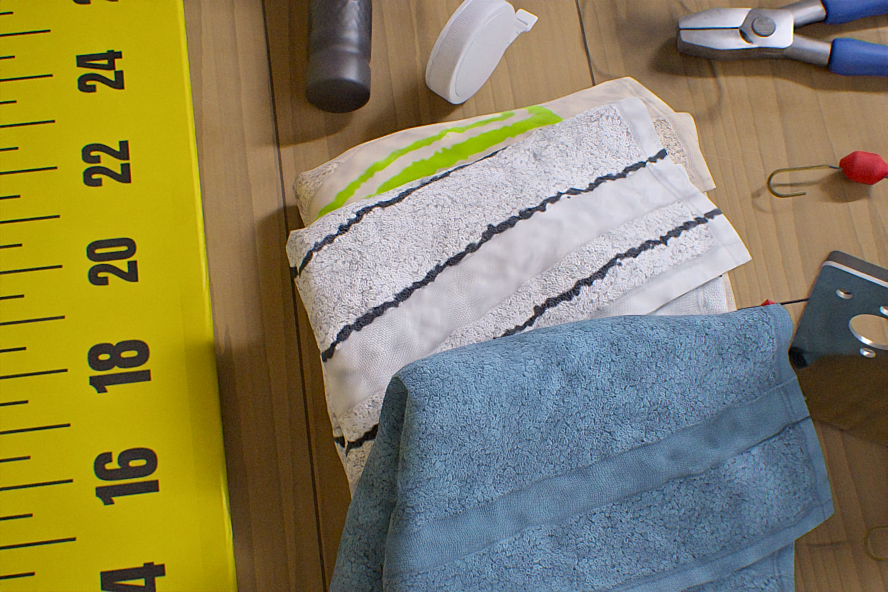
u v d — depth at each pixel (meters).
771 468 0.741
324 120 0.857
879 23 0.893
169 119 0.843
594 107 0.825
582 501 0.717
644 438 0.721
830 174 0.851
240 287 0.814
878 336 0.811
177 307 0.796
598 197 0.768
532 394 0.702
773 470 0.741
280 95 0.863
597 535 0.719
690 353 0.728
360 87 0.839
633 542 0.721
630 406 0.720
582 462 0.715
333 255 0.746
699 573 0.722
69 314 0.793
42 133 0.837
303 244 0.752
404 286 0.741
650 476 0.721
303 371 0.795
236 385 0.791
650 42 0.883
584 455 0.715
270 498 0.766
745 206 0.841
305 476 0.772
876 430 0.773
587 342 0.714
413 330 0.737
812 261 0.828
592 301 0.744
